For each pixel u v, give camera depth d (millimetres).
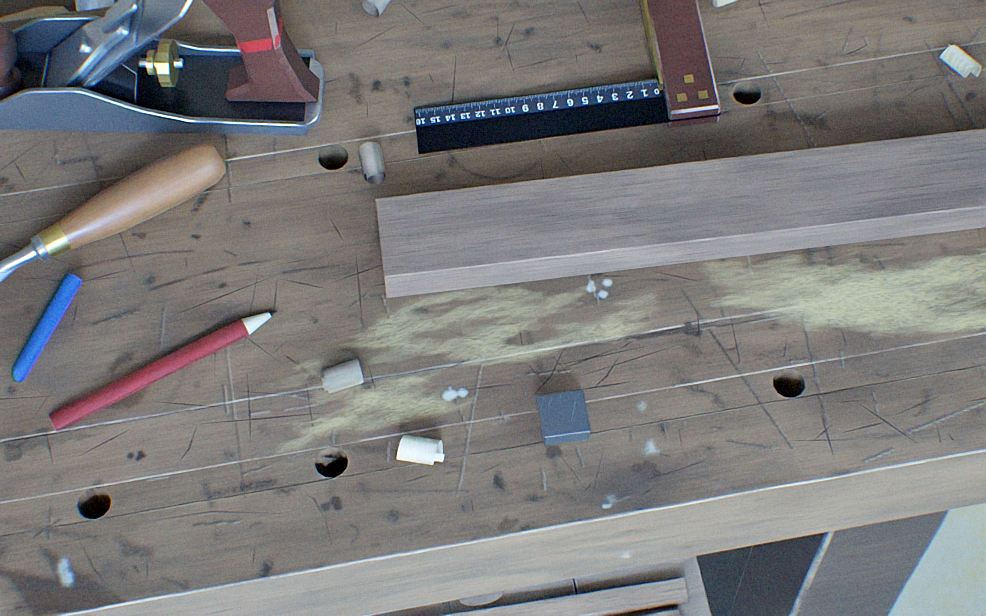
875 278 1037
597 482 971
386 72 1118
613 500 965
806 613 1294
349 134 1093
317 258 1047
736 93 1123
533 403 996
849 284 1035
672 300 1031
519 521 959
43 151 1087
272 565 947
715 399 997
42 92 1059
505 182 1074
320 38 1132
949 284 1035
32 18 1142
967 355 1011
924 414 992
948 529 1875
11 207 1066
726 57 1123
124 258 1047
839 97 1106
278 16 1035
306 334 1020
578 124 1088
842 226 1030
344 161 1102
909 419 990
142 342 1018
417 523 959
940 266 1041
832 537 1152
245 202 1067
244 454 981
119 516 962
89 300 1032
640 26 1136
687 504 965
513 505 964
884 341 1016
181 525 959
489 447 982
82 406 989
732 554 1787
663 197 1037
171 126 1087
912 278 1037
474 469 975
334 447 983
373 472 975
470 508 963
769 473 973
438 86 1112
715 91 1085
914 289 1033
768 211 1031
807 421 990
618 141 1089
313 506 964
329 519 960
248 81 1079
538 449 981
